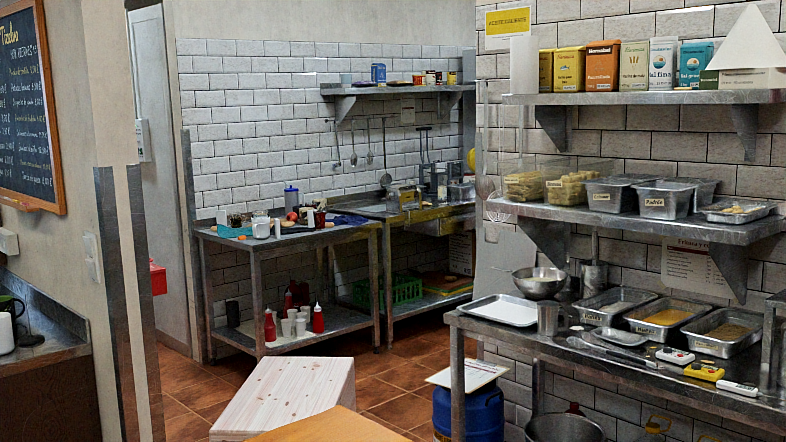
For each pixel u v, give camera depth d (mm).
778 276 2281
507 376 3215
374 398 3985
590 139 2721
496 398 2945
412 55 5468
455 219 4979
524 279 2865
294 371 3337
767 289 2313
